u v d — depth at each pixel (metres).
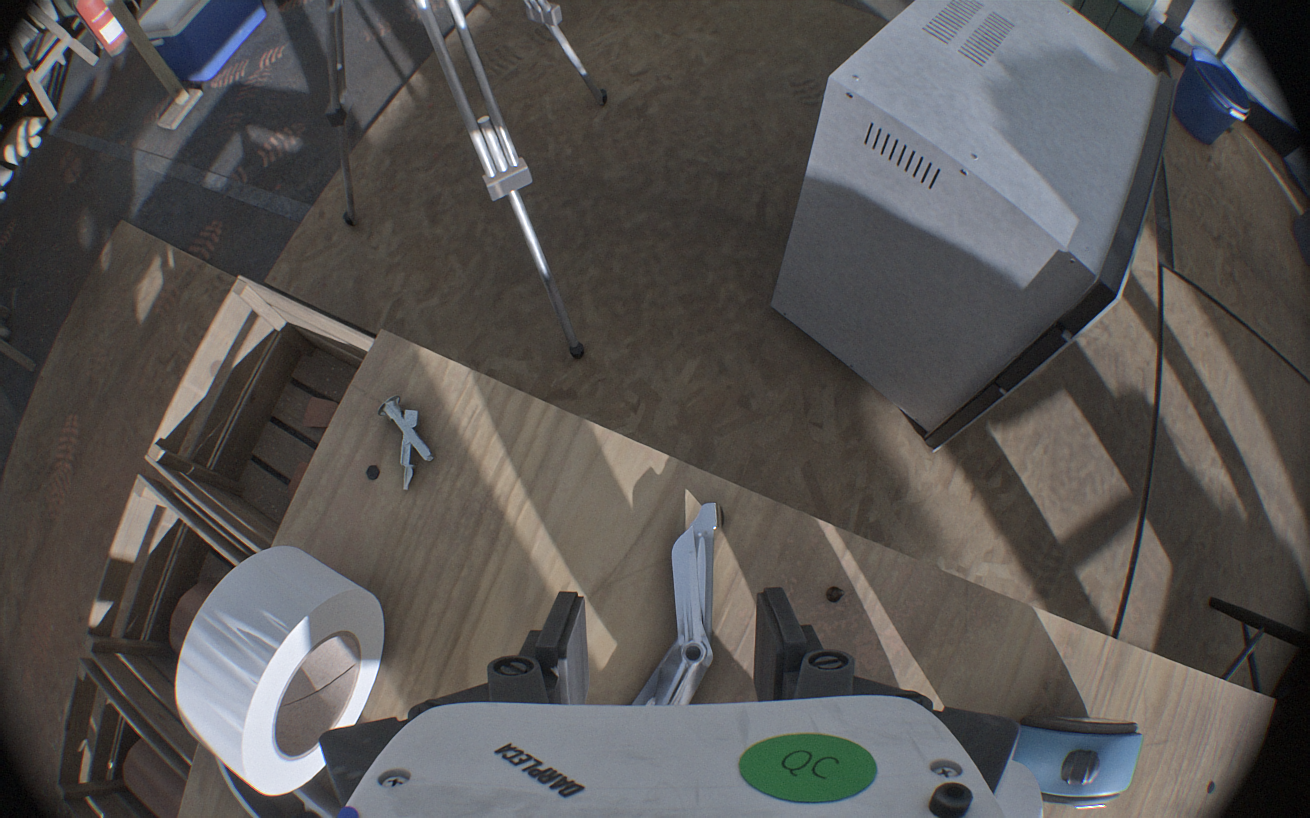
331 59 0.873
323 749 0.109
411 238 1.364
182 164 1.553
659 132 1.416
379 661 0.286
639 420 1.202
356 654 0.261
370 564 0.305
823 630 0.283
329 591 0.228
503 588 0.299
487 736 0.096
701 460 1.172
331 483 0.319
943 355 0.939
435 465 0.320
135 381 1.310
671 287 1.285
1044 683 0.262
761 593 0.177
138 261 1.437
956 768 0.079
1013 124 0.652
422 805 0.075
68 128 1.777
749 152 1.385
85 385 1.323
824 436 1.172
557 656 0.146
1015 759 0.229
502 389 0.330
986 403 0.908
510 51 1.546
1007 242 0.665
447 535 0.308
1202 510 1.047
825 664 0.136
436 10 1.658
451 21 1.630
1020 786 0.179
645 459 0.315
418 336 1.285
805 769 0.081
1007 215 0.634
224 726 0.183
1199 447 1.094
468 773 0.084
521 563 0.302
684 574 0.287
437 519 0.311
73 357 1.358
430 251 1.349
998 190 0.620
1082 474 1.107
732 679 0.279
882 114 0.667
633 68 1.493
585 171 1.390
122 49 1.913
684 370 1.228
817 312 1.136
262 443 1.232
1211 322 1.191
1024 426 1.150
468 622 0.294
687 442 1.184
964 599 0.282
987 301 0.770
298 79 1.615
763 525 0.301
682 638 0.279
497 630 0.292
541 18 1.060
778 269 1.286
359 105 1.540
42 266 1.515
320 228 1.398
